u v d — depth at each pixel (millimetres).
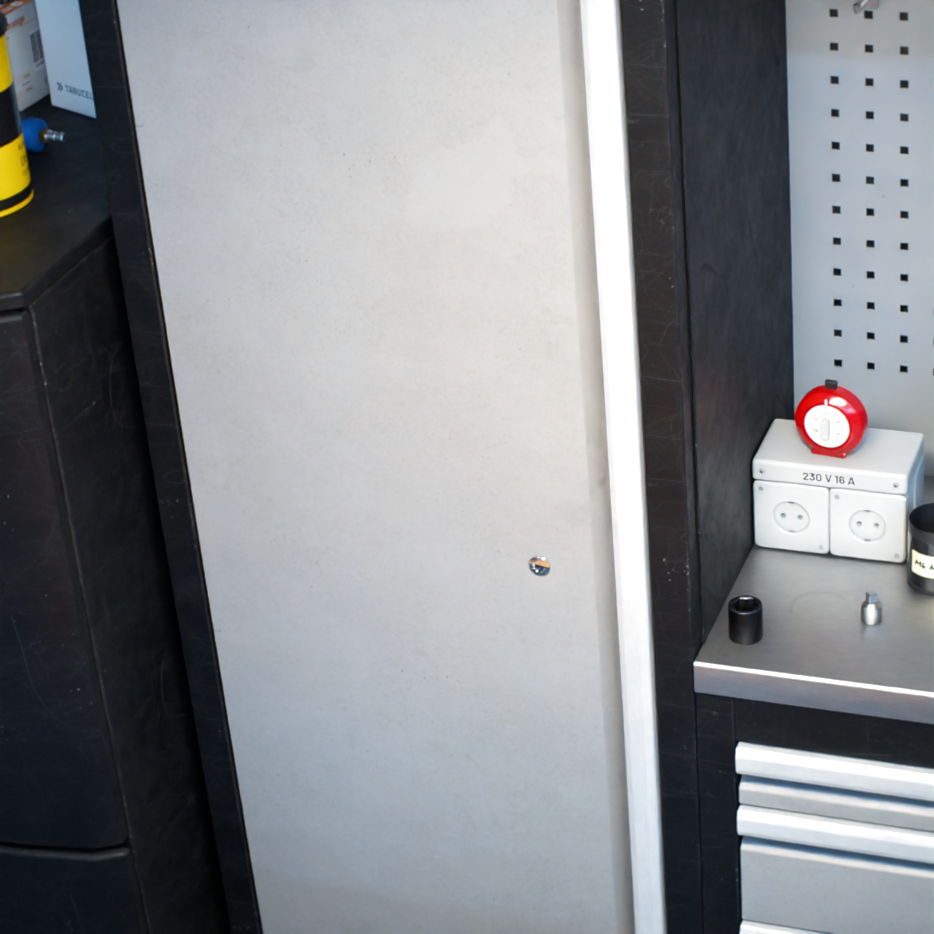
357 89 2239
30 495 2423
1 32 2433
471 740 2581
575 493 2376
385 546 2492
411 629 2535
